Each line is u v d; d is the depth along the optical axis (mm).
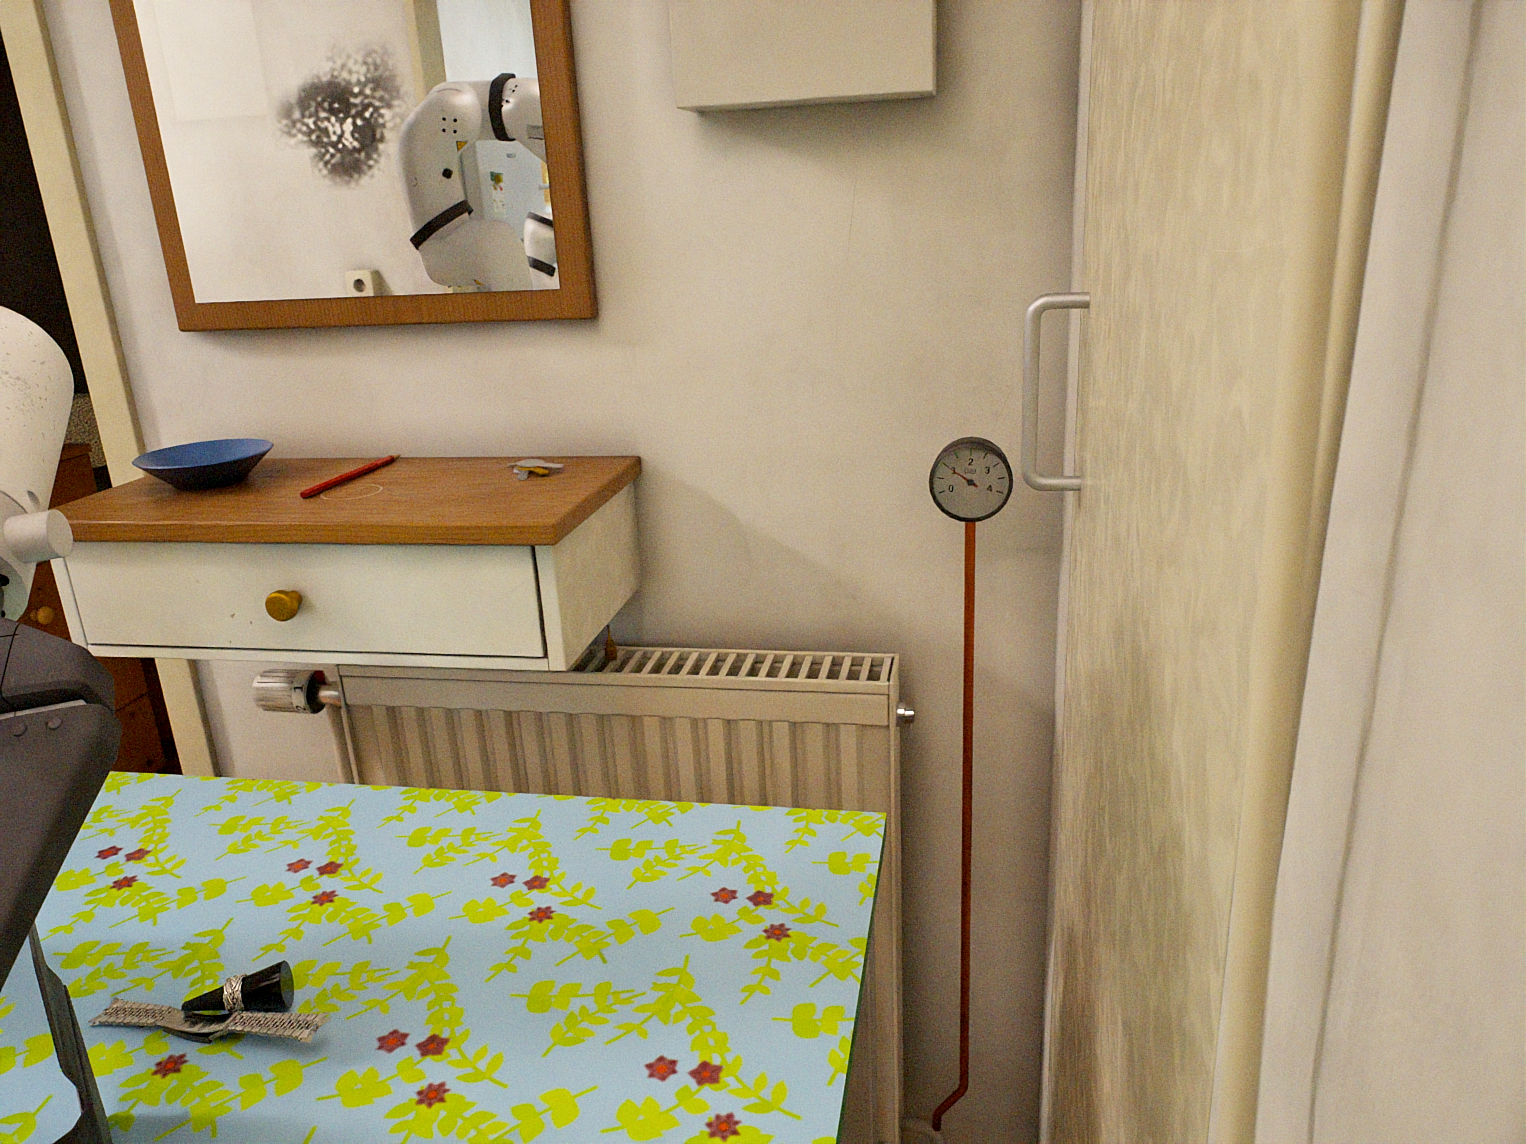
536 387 1147
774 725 1105
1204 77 395
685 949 727
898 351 1066
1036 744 1172
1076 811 868
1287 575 133
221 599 1021
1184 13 438
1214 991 356
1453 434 181
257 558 999
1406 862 198
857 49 923
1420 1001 191
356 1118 604
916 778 1212
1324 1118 242
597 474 1077
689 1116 594
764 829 859
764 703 1100
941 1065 1331
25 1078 646
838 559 1146
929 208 1019
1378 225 217
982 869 1233
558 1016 673
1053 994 1094
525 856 840
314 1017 654
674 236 1071
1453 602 180
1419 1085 191
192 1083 635
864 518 1127
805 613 1173
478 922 765
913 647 1163
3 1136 605
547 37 1012
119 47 1091
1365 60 178
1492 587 166
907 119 998
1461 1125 174
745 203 1048
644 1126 589
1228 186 353
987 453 1006
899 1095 1245
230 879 831
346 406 1195
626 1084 618
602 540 1068
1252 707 141
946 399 1072
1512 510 160
